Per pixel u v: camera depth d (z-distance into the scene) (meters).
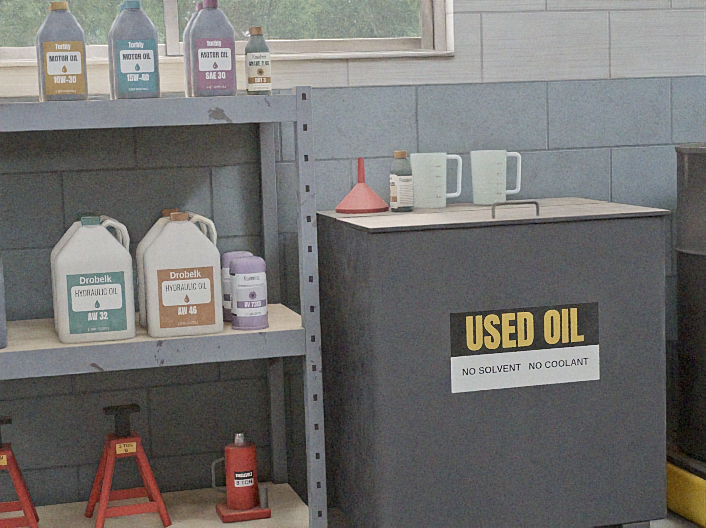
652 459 3.564
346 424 3.623
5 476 3.736
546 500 3.495
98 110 3.210
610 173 4.125
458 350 3.387
